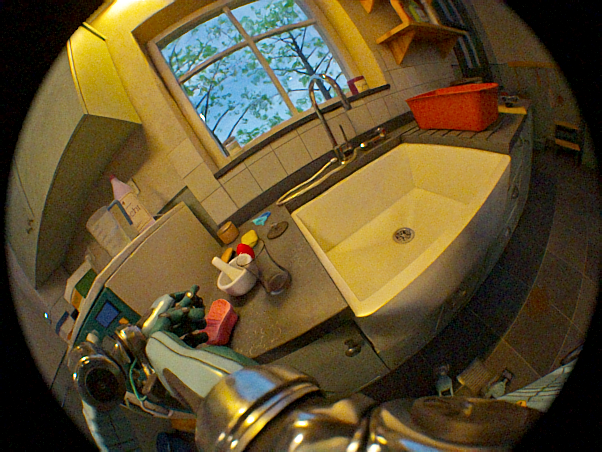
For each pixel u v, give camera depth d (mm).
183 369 56
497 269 678
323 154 751
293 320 243
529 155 449
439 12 424
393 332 306
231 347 248
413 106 543
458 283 352
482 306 618
